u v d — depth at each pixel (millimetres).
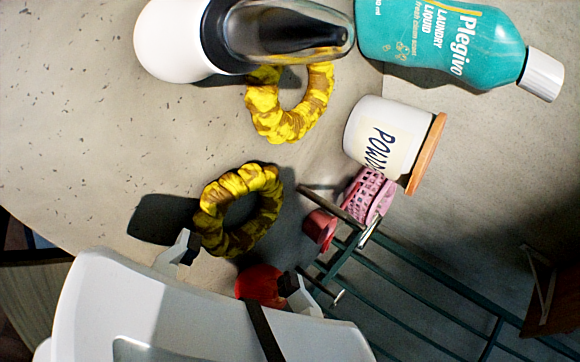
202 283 228
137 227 138
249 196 226
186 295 91
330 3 176
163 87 113
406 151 262
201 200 168
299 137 210
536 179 243
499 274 437
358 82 288
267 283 239
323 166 322
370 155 303
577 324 117
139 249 146
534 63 111
